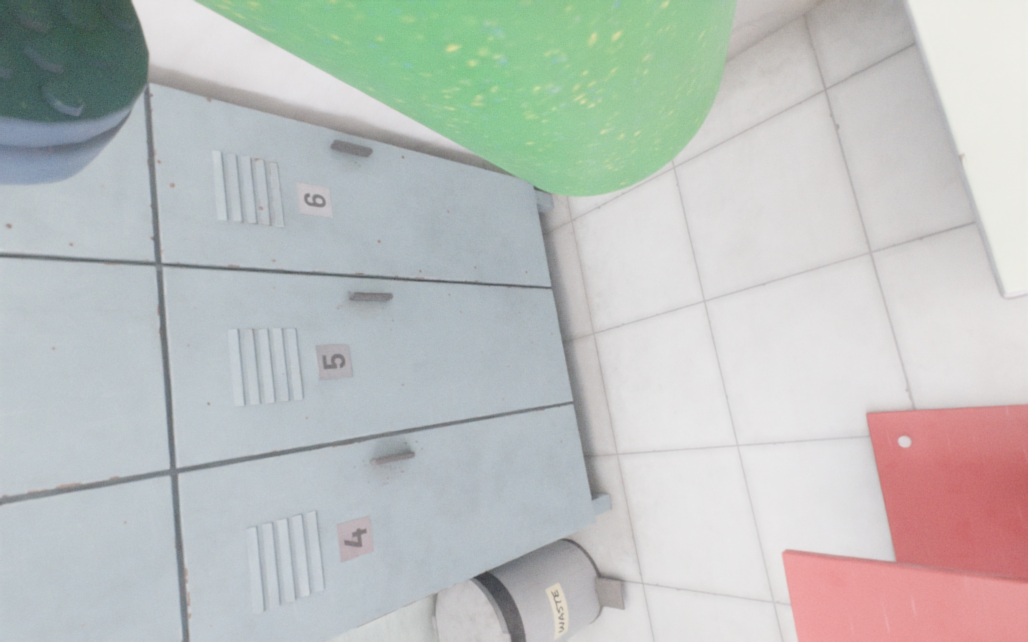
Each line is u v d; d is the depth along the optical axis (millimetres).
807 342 994
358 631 1200
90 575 627
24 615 582
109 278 705
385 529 890
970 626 374
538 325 1267
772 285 1038
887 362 902
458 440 1033
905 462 876
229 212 831
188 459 720
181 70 853
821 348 976
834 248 956
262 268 850
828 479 974
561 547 1400
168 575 677
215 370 768
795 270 1006
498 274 1212
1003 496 789
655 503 1247
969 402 825
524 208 1328
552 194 1464
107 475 658
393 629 1257
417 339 1020
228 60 849
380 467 909
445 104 61
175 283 757
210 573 708
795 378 1011
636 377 1276
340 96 986
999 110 245
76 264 684
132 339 707
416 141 1185
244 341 804
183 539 697
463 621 1179
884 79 895
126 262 736
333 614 803
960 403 833
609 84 63
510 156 81
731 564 1114
